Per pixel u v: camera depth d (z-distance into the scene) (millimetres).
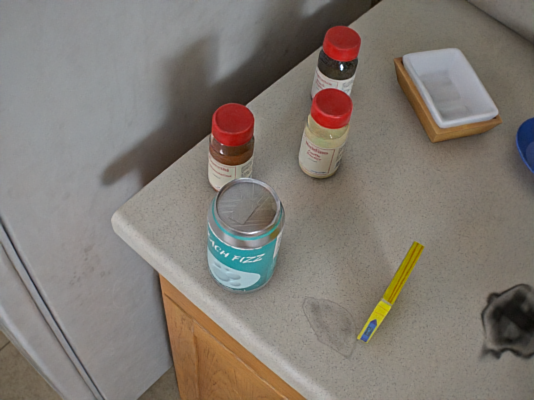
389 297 521
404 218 680
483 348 600
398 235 668
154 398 1432
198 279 623
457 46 845
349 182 701
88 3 517
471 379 581
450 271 647
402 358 590
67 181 661
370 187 699
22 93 521
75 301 847
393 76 798
